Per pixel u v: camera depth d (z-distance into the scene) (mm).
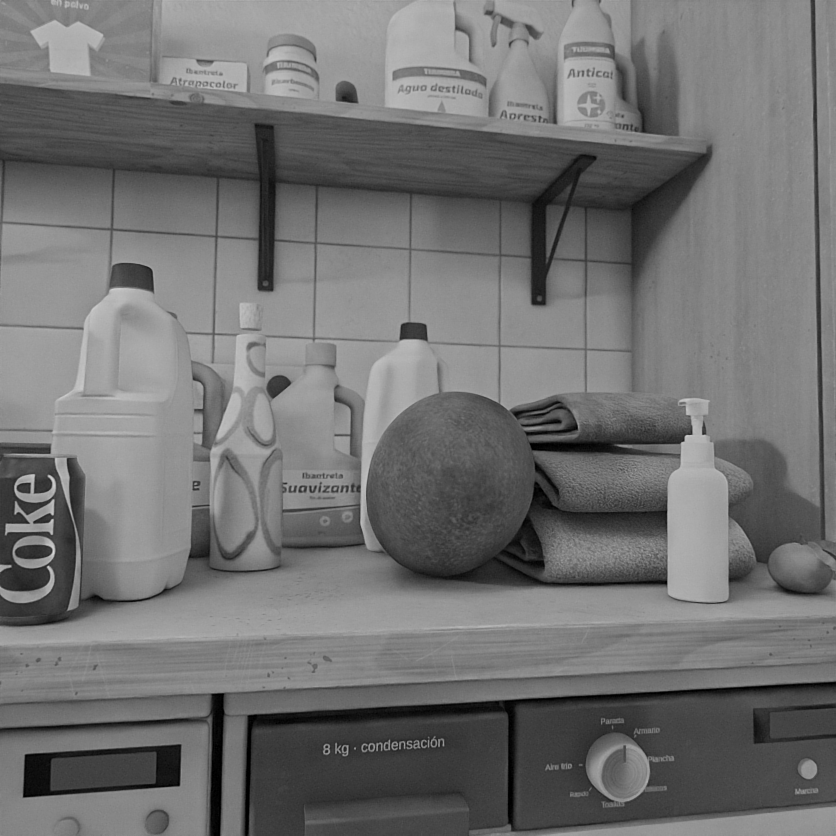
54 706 501
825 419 766
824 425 767
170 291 1061
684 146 965
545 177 1063
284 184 1101
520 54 1101
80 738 501
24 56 889
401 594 626
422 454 604
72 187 1042
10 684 452
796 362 808
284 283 1093
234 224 1084
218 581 677
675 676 590
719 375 951
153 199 1063
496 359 1151
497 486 605
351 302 1111
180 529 638
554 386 1168
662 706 585
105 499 575
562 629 523
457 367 1138
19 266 1023
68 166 1043
